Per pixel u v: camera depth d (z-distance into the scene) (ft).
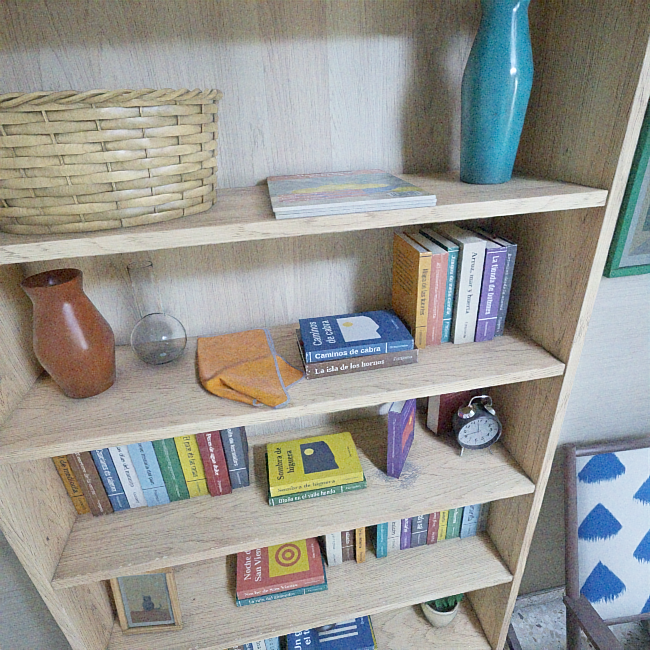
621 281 3.488
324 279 2.903
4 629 3.925
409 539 3.463
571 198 1.936
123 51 2.144
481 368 2.392
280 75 2.320
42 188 1.599
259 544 2.570
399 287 2.720
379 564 3.406
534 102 2.368
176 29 2.146
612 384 4.013
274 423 3.369
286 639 3.804
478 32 1.997
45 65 2.110
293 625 3.034
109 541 2.597
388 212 1.802
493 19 1.923
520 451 2.955
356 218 1.787
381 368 2.438
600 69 1.916
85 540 2.611
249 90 2.324
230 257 2.713
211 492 2.841
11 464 2.177
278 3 2.177
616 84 1.846
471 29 2.397
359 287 2.980
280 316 2.964
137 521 2.716
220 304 2.841
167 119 1.642
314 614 3.094
